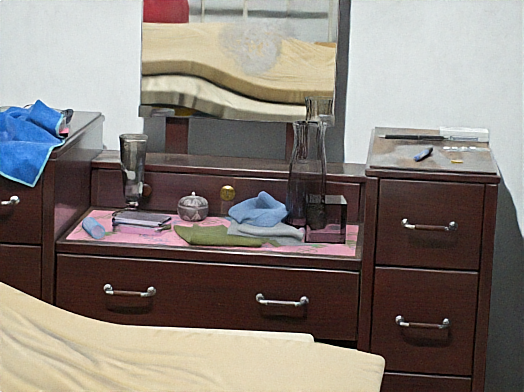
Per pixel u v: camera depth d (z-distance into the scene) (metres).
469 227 2.726
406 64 3.226
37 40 3.295
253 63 3.129
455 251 2.736
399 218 2.735
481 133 3.010
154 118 3.302
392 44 3.221
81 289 2.826
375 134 3.059
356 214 3.058
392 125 3.254
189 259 2.795
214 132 3.295
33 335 1.881
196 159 3.149
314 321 2.793
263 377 1.822
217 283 2.798
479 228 2.724
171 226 2.924
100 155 3.151
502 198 3.260
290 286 2.785
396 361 2.786
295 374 1.841
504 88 3.215
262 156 3.295
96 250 2.808
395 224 2.738
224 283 2.796
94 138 3.128
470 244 2.731
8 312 1.923
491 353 3.328
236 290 2.797
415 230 2.736
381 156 2.816
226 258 2.787
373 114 3.253
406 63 3.226
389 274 2.756
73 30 3.283
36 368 1.778
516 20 3.186
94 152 3.137
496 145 3.240
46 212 2.796
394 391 2.798
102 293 2.823
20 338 1.854
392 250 2.747
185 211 2.994
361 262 2.765
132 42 3.275
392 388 2.797
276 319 2.800
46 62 3.302
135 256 2.805
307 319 2.794
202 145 3.303
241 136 3.291
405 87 3.236
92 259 2.812
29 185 2.782
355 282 2.772
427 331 2.770
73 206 2.960
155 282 2.809
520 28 3.188
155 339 1.954
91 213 3.049
